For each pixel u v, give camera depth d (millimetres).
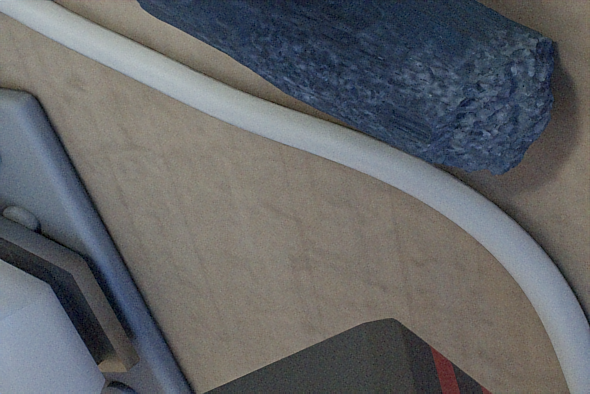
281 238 237
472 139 171
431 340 235
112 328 270
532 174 191
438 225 211
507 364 229
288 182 223
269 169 224
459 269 216
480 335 227
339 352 111
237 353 277
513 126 170
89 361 270
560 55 172
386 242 221
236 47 173
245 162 226
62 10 218
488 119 167
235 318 266
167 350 289
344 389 107
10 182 261
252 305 259
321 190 220
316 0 164
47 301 256
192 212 246
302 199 225
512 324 220
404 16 163
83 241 264
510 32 166
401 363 107
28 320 254
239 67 208
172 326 283
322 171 216
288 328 258
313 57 167
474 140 171
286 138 205
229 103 208
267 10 167
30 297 253
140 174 246
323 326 251
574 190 189
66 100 241
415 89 165
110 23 217
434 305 227
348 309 242
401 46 162
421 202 209
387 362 107
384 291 232
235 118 208
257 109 207
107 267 269
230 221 242
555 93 177
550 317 203
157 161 240
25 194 262
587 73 172
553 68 173
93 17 218
